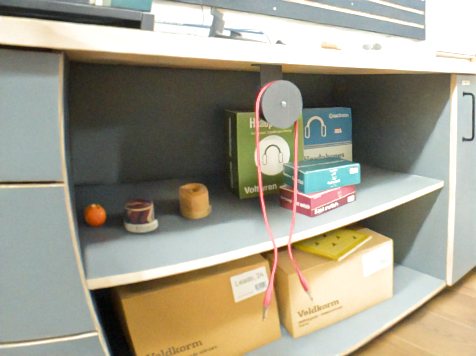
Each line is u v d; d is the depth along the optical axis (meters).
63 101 0.341
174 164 0.884
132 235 0.490
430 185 0.993
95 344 0.273
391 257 0.919
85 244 0.407
